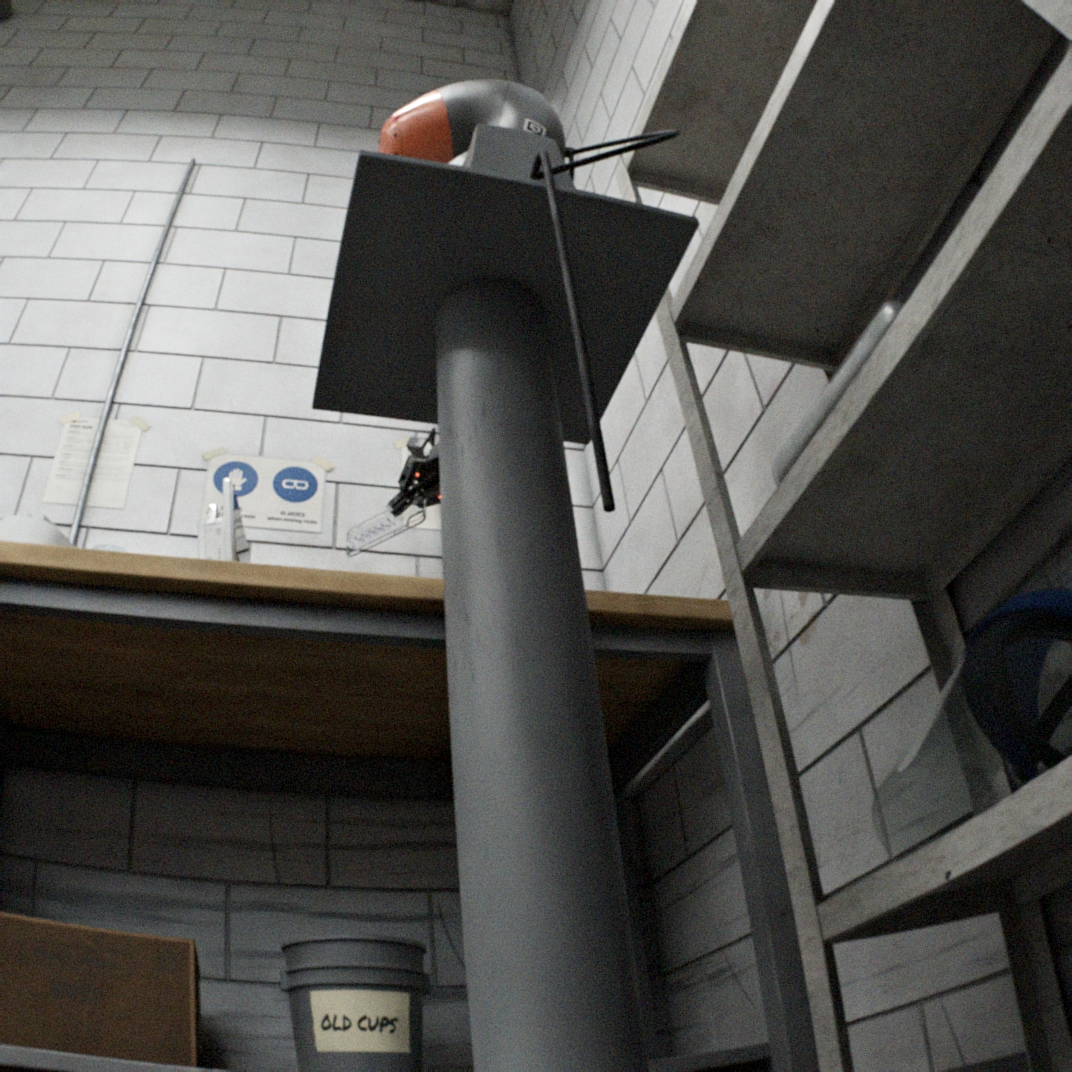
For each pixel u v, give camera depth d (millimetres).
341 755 1758
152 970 1092
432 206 787
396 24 3928
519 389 777
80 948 1068
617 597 1413
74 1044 983
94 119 2877
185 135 2932
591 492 2418
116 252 2481
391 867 1709
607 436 2331
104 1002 1036
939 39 872
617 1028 494
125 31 3354
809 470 851
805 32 868
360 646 1410
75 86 2994
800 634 1397
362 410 996
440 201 784
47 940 1054
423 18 4049
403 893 1685
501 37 4112
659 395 2017
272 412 2286
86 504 1966
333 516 2154
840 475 898
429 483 1665
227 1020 1435
